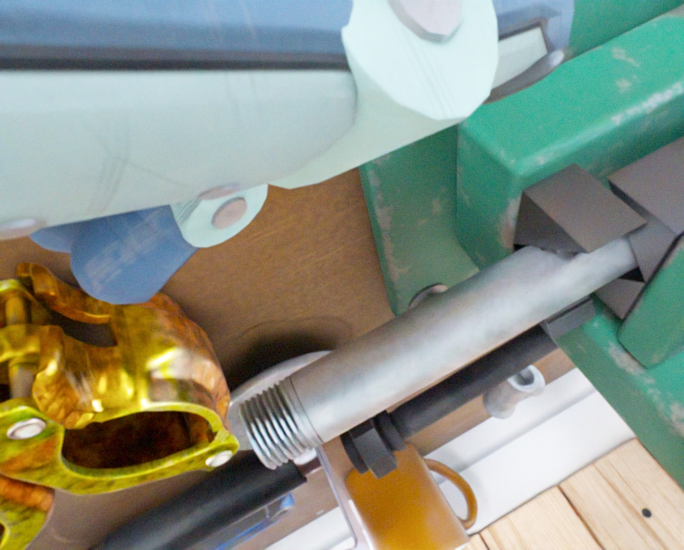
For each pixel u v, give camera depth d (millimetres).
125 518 289
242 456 301
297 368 209
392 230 174
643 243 132
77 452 151
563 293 136
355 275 210
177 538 276
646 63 140
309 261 188
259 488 283
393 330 134
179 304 172
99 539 294
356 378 128
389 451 303
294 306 206
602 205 125
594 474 491
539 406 555
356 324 243
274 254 176
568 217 125
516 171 129
